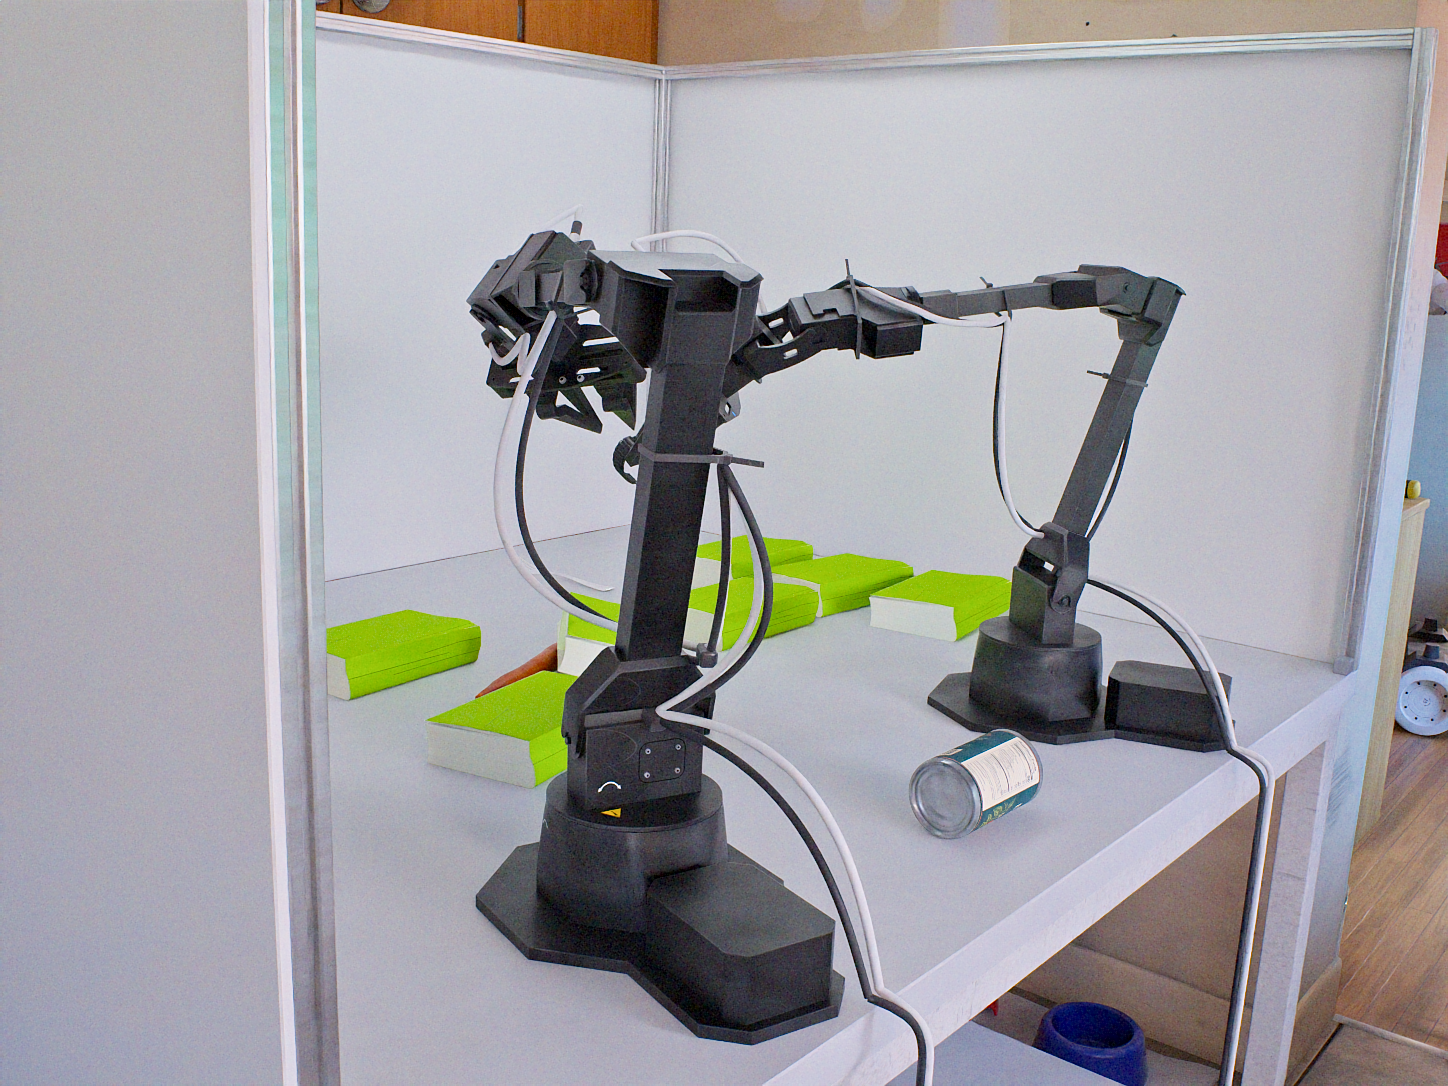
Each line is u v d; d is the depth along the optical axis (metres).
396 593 1.812
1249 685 1.553
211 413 0.491
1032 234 1.820
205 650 0.517
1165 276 1.713
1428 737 4.032
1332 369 1.600
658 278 0.825
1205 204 1.668
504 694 1.312
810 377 2.082
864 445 2.037
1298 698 1.512
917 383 1.964
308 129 0.468
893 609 1.720
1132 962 2.450
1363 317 1.570
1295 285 1.614
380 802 1.154
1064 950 2.520
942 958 0.934
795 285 2.076
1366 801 2.513
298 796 0.510
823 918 0.869
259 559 0.484
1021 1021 2.459
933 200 1.907
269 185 0.461
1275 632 1.686
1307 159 1.584
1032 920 1.027
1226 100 1.634
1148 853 1.218
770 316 1.338
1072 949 2.510
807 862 1.073
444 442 1.973
